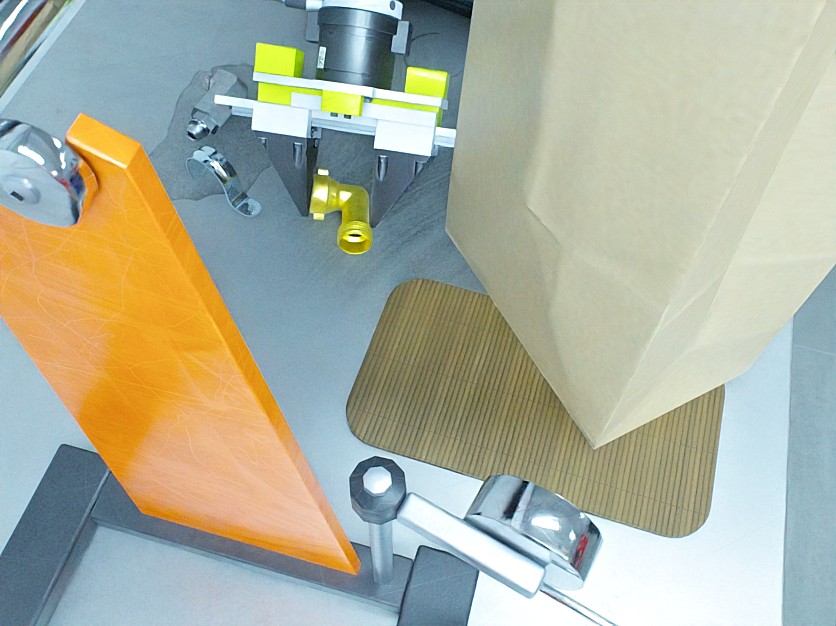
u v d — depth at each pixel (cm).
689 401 54.7
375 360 55.8
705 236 34.4
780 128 33.2
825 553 137.9
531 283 48.9
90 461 49.5
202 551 47.1
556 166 39.8
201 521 45.2
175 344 24.0
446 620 45.2
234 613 47.4
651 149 34.0
